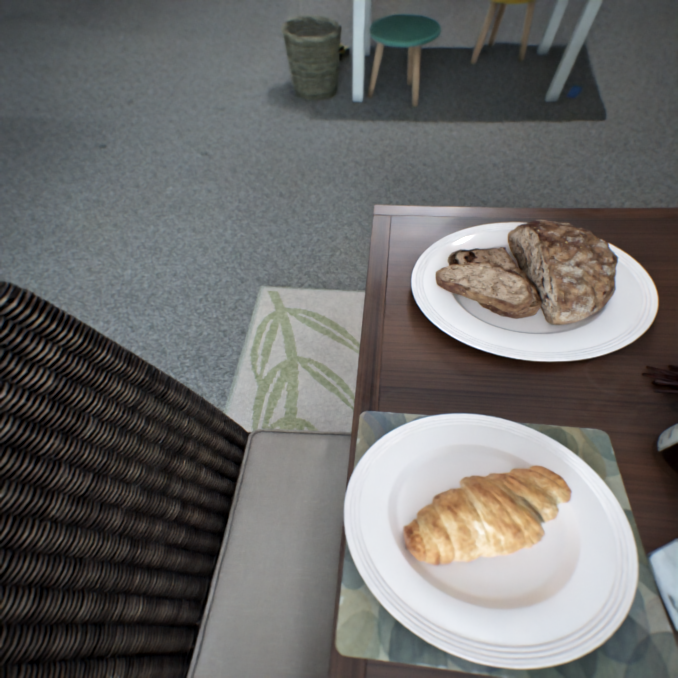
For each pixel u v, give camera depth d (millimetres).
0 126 2221
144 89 2443
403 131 2240
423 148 2158
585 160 2075
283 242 1794
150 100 2386
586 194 1940
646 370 565
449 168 2067
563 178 2006
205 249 1770
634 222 723
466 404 537
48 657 479
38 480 482
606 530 439
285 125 2275
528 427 515
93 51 2643
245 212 1901
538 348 563
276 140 2203
